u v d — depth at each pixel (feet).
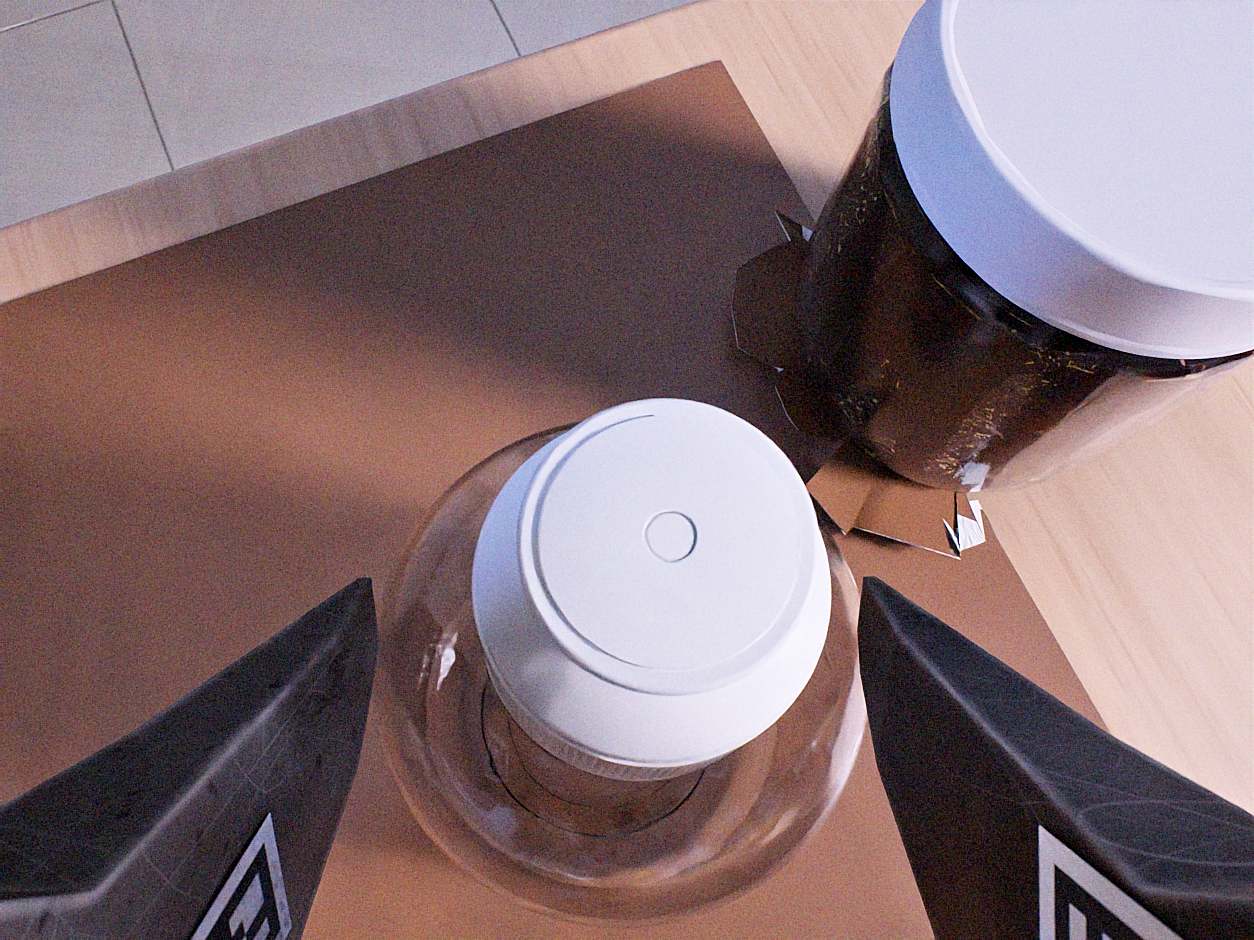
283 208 0.761
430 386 0.722
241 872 0.295
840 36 0.845
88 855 0.240
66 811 0.257
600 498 0.259
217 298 0.735
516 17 4.474
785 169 0.800
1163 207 0.447
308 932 0.606
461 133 0.794
